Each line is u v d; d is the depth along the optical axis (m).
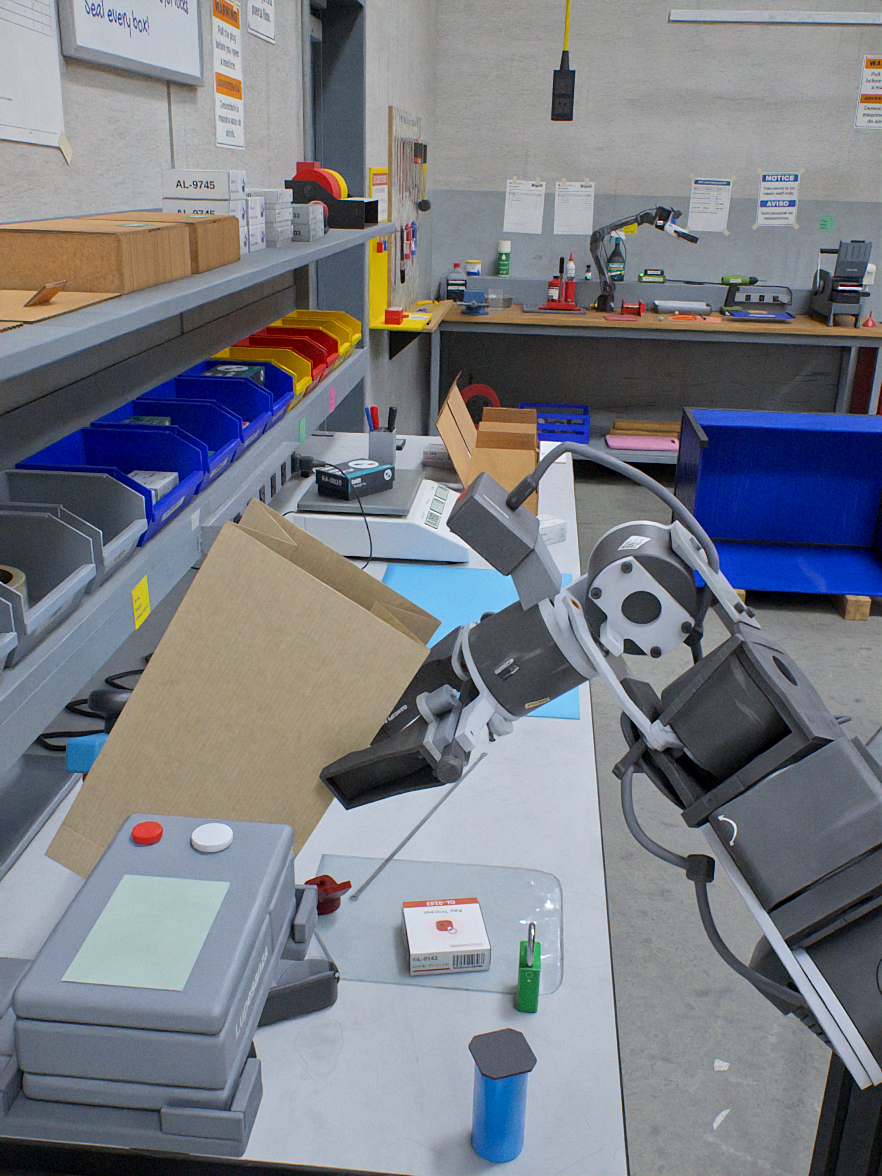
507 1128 0.818
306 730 0.609
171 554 1.416
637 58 5.967
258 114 2.461
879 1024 0.444
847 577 4.510
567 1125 0.864
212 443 1.759
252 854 0.427
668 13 5.405
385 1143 0.843
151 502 1.368
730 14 5.292
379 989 1.001
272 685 0.604
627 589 0.550
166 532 1.449
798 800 0.482
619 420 6.418
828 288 5.758
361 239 2.344
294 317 2.747
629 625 0.557
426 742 0.550
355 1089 0.892
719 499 4.834
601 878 1.167
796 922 0.470
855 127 5.989
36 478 1.341
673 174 6.154
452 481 2.631
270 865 0.421
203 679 0.610
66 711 1.488
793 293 6.156
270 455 1.910
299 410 2.150
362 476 2.080
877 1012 0.444
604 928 1.090
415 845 1.215
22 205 1.378
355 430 4.154
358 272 3.950
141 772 0.634
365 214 2.695
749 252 6.261
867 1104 0.840
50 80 1.432
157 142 1.839
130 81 1.707
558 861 1.194
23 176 1.376
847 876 0.470
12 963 0.432
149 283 1.240
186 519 1.477
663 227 5.823
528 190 6.249
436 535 2.046
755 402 6.550
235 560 0.586
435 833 1.238
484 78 6.068
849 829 0.469
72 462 1.529
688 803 0.514
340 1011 0.974
